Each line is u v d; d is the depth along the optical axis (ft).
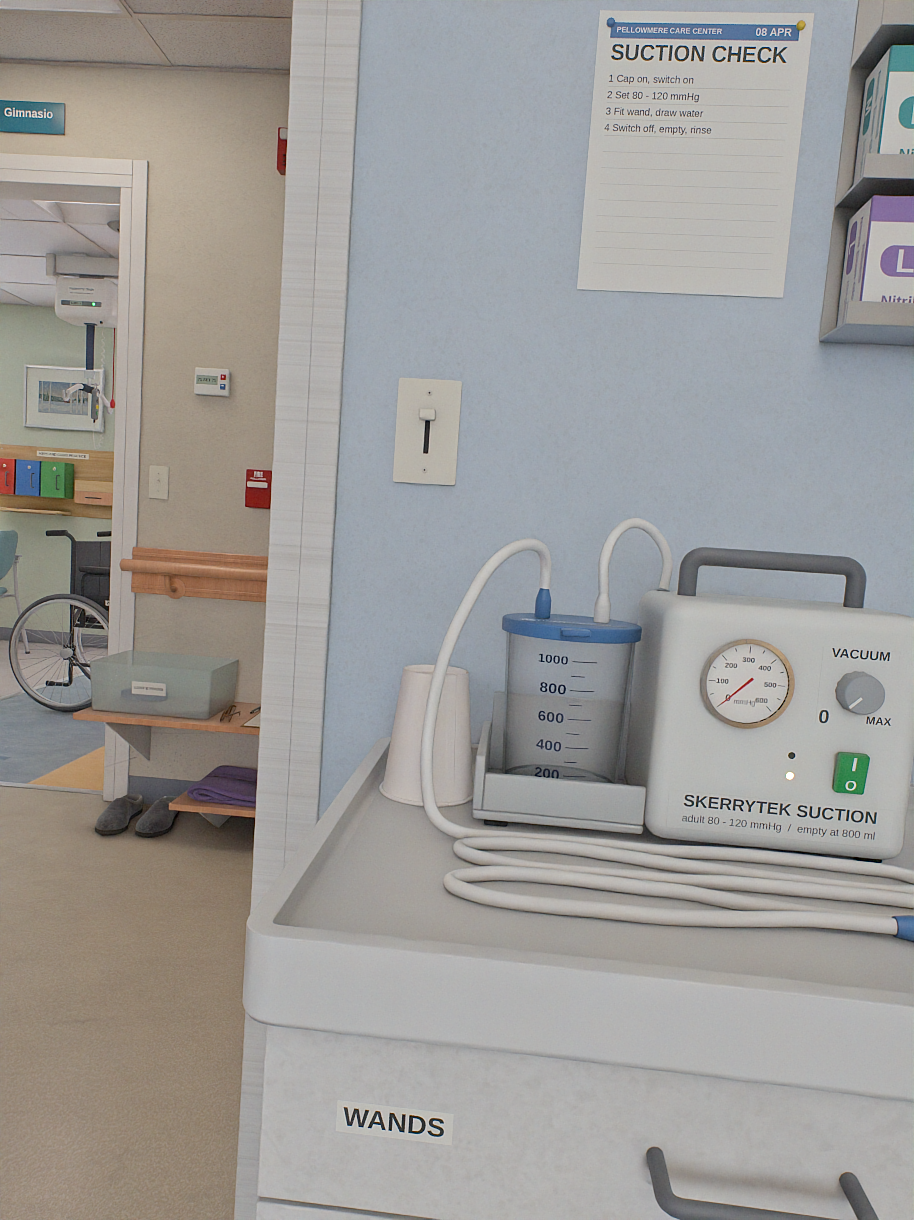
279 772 3.268
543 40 2.997
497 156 3.043
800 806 2.210
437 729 2.487
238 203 9.501
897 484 3.029
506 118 3.029
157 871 8.298
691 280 3.019
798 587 3.088
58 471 20.766
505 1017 1.469
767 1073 1.440
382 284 3.114
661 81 2.971
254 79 9.371
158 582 9.889
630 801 2.296
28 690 14.410
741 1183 1.521
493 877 1.963
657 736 2.247
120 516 9.884
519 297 3.079
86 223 14.662
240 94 9.397
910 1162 1.493
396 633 3.223
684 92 2.968
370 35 3.042
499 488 3.144
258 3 8.156
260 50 8.944
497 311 3.089
